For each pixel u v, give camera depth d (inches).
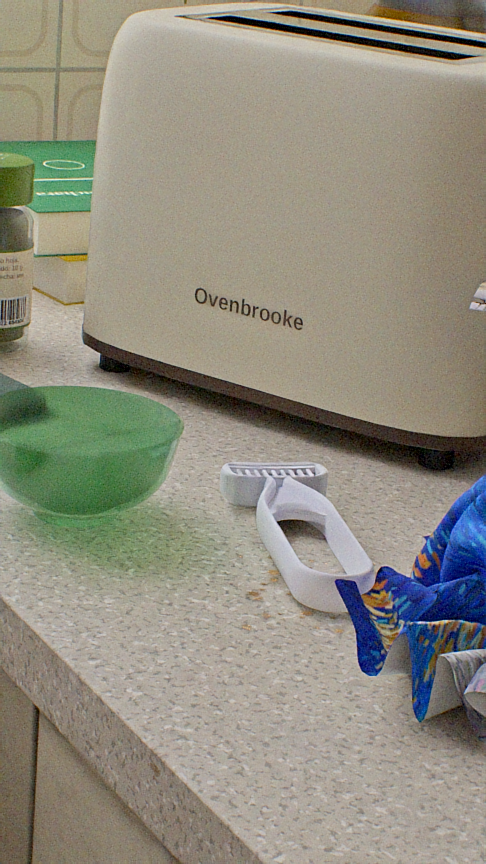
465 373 34.57
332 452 36.03
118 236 37.99
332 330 35.36
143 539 31.20
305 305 35.58
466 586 27.41
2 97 52.12
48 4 51.90
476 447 35.12
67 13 52.27
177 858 24.21
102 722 25.83
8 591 28.82
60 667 26.90
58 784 28.01
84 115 53.56
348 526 32.49
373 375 35.10
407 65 33.69
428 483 34.84
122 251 37.98
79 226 44.26
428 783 24.27
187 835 23.90
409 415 34.97
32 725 28.70
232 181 35.94
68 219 44.07
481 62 34.69
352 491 34.12
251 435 36.58
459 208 33.62
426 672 26.05
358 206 34.45
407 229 34.04
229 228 36.21
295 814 23.27
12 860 29.96
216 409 37.91
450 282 34.03
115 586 29.31
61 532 31.20
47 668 27.32
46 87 52.68
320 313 35.42
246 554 30.95
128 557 30.43
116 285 38.29
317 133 34.64
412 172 33.75
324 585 28.73
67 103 53.17
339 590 25.90
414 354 34.61
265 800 23.53
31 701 28.60
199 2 54.22
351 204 34.52
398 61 33.96
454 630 26.66
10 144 50.88
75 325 42.78
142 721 25.22
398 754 24.93
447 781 24.36
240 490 32.65
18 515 31.75
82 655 26.95
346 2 56.71
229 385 37.03
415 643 26.00
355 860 22.38
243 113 35.50
